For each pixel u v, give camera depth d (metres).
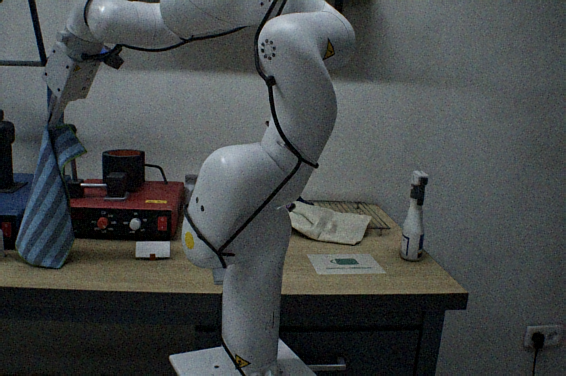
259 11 0.722
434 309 1.049
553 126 1.743
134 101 1.579
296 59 0.643
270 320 0.846
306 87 0.656
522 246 1.829
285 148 0.720
